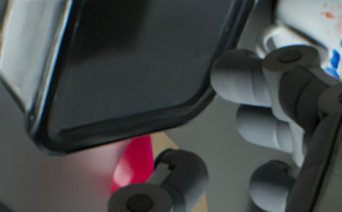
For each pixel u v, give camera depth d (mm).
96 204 569
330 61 552
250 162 732
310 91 172
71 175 521
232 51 197
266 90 188
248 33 579
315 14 537
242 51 198
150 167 546
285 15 548
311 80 175
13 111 433
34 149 471
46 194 512
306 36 546
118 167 557
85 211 564
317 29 540
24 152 465
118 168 557
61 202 532
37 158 479
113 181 565
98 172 544
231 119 648
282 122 206
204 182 219
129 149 551
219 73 195
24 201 497
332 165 147
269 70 183
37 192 502
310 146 156
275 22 556
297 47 190
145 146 547
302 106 173
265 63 186
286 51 188
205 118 613
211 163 672
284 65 183
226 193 735
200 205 636
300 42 552
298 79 177
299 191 142
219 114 626
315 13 537
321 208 137
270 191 217
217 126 637
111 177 562
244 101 196
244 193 768
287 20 548
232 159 698
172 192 207
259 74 188
